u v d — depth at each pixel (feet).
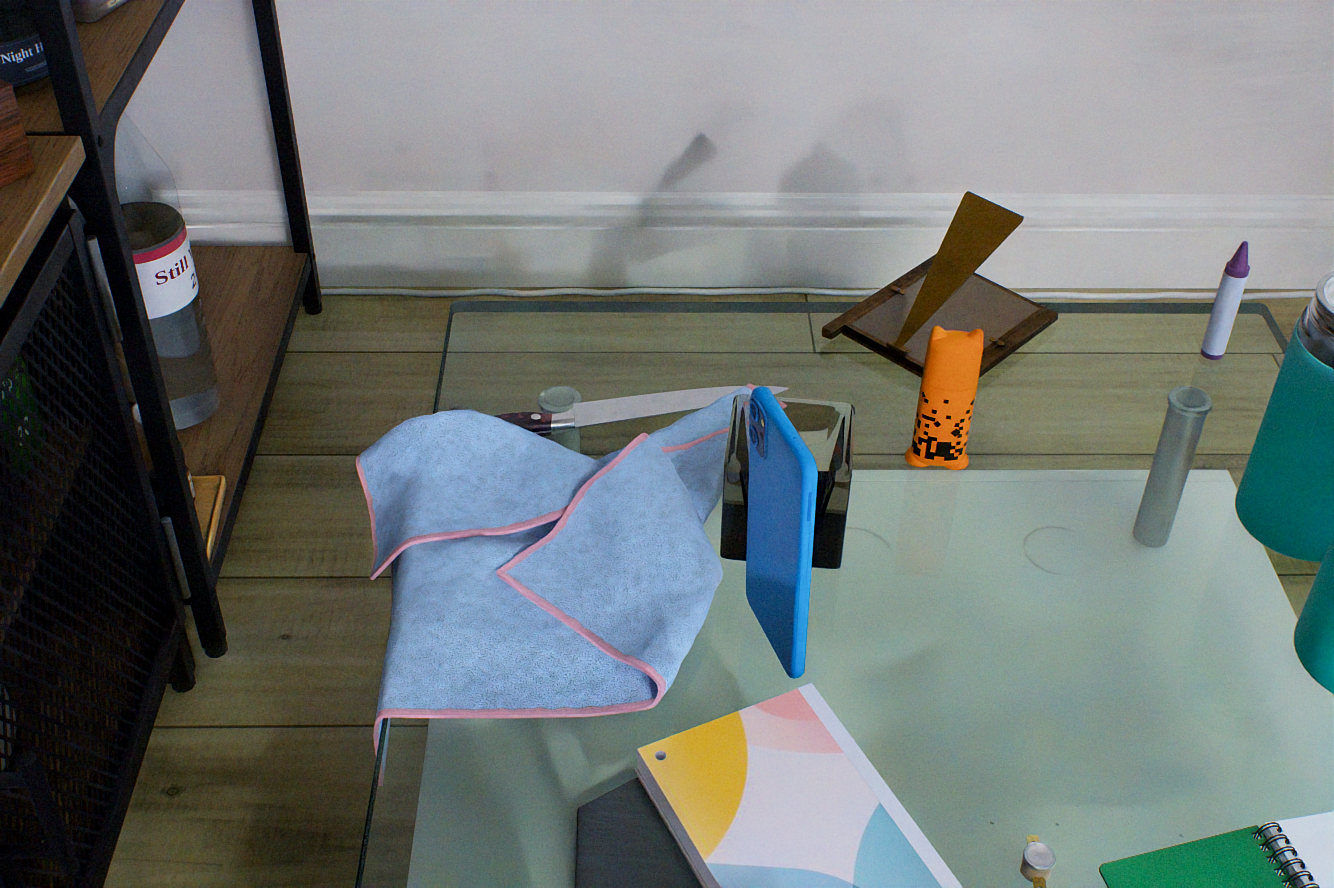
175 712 4.537
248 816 4.252
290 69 5.746
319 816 4.256
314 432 5.568
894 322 3.624
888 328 3.605
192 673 4.586
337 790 4.326
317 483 5.349
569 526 3.027
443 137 5.941
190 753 4.419
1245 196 6.180
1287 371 2.907
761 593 2.840
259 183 6.054
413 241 6.180
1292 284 6.405
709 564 2.914
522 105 5.861
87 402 3.643
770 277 6.328
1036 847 2.466
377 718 2.716
